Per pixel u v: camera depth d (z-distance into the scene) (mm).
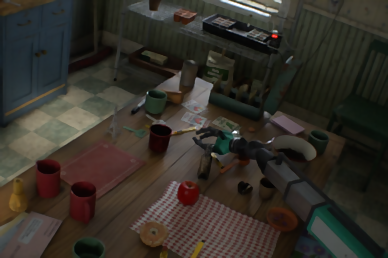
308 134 2198
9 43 2805
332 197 3105
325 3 3391
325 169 1976
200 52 4018
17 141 2968
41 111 3311
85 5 3932
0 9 2663
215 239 1508
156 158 1821
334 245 1424
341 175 3346
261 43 3302
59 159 1701
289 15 3535
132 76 4015
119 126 1957
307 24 3508
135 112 2058
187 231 1517
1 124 3056
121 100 3647
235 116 2208
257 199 1726
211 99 2256
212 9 3811
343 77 3541
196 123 2086
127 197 1603
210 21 3569
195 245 1473
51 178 1482
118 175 1684
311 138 2030
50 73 3308
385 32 3260
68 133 3152
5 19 2696
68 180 1607
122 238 1440
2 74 2859
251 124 2174
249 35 3367
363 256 1332
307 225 1519
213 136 2028
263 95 3524
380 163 3588
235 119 2185
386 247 2769
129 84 3886
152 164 1785
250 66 3860
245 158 1908
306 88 3718
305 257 1928
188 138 1979
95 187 1466
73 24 3862
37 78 3192
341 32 3414
